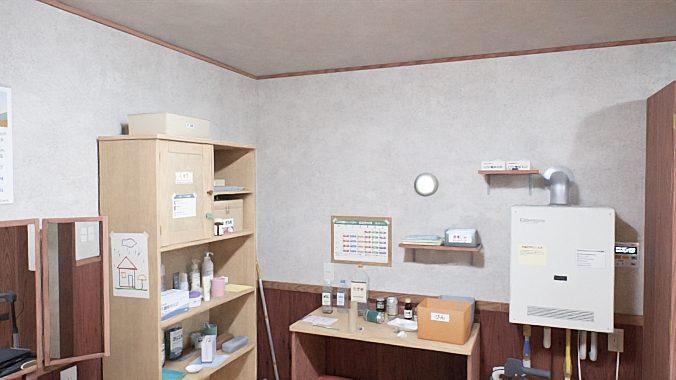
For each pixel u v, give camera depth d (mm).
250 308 2613
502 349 2646
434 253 2785
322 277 3066
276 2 1861
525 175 2584
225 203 2431
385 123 2878
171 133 2017
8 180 1677
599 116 2442
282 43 2427
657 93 2163
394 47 2504
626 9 1942
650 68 2352
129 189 1960
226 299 2358
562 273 2293
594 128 2452
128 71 2189
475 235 2547
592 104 2453
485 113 2655
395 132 2856
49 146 1831
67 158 1903
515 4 1885
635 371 2404
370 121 2914
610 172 2430
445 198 2752
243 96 3073
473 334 2490
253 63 2850
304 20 2073
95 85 2023
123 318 1991
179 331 2392
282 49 2541
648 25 2147
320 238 3064
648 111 2322
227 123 2913
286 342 3172
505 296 2640
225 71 2889
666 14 2002
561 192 2354
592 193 2463
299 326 2627
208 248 2710
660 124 2109
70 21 1910
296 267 3137
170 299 2021
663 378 2024
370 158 2920
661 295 2066
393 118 2858
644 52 2359
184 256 2520
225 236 2346
